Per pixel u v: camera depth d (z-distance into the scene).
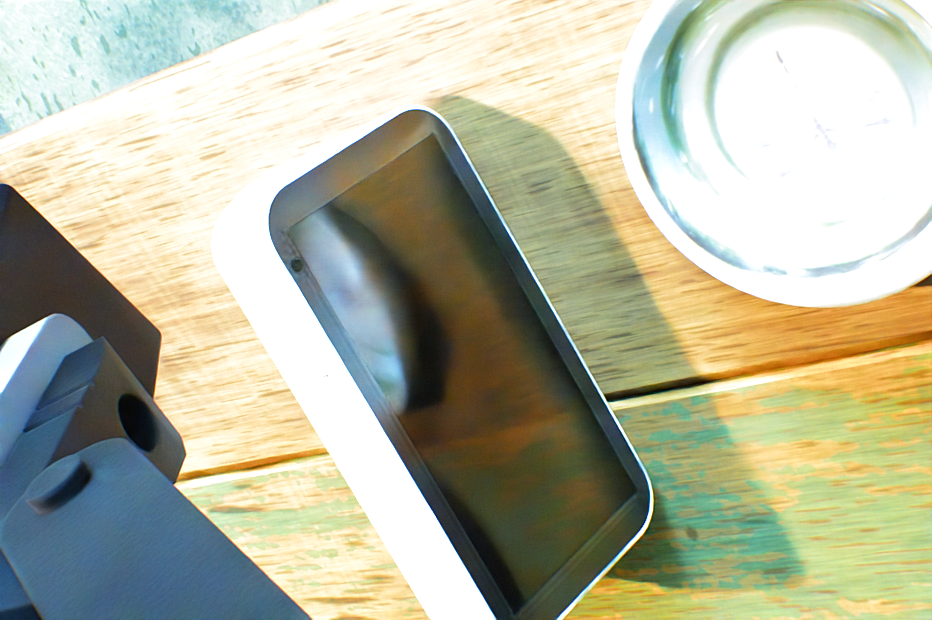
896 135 0.398
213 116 0.512
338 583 0.581
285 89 0.493
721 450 0.476
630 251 0.460
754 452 0.471
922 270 0.394
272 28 0.500
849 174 0.409
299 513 0.575
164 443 0.162
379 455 0.436
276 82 0.494
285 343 0.436
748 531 0.484
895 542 0.461
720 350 0.460
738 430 0.470
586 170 0.455
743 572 0.492
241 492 0.584
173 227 0.542
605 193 0.456
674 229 0.423
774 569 0.486
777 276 0.419
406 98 0.474
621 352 0.477
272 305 0.431
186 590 0.095
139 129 0.529
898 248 0.403
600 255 0.466
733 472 0.477
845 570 0.474
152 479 0.112
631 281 0.464
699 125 0.421
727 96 0.415
